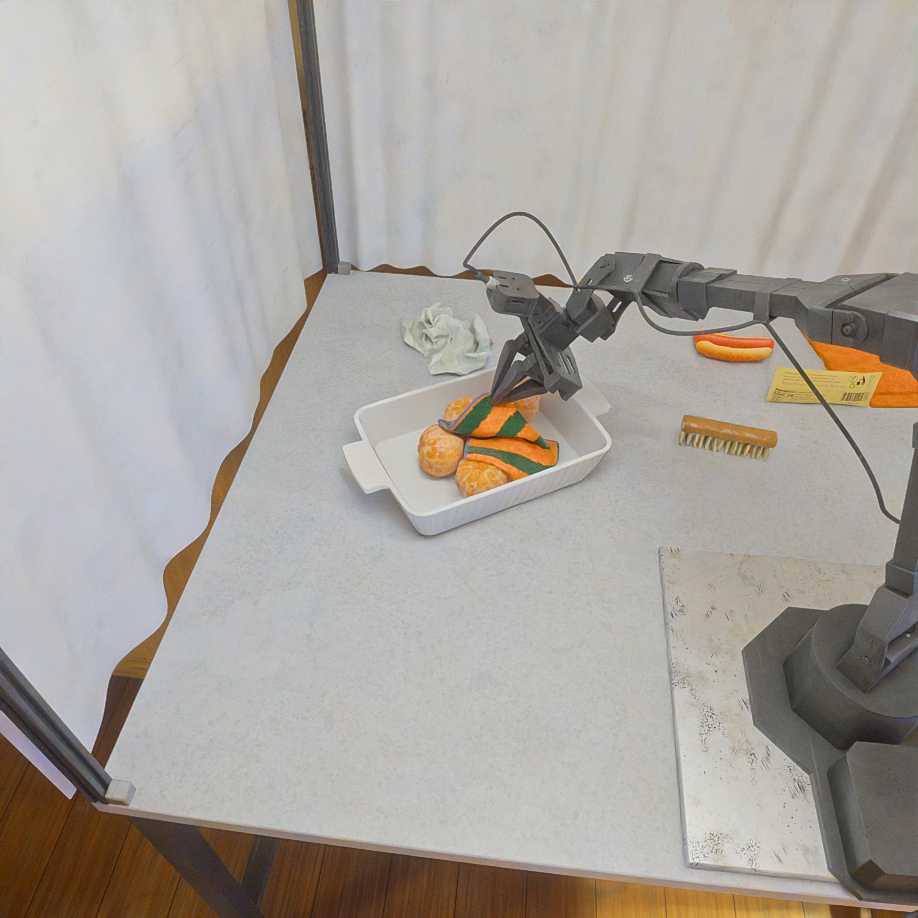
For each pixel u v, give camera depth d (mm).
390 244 1321
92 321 649
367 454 902
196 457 879
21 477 581
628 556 891
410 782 694
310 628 810
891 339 510
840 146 1102
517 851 653
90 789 642
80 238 609
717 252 1258
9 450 562
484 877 1325
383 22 1062
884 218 1193
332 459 995
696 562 872
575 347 1187
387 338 1191
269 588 845
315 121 1133
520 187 1211
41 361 565
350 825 665
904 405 1104
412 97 1127
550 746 722
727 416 1077
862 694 667
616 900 1302
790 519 939
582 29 1041
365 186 1228
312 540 896
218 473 1001
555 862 647
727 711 739
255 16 911
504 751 718
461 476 898
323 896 1295
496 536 908
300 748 714
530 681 771
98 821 1372
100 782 660
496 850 653
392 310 1248
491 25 1052
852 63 1026
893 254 1219
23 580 591
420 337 1193
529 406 986
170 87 724
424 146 1186
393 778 696
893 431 1064
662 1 993
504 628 816
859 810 620
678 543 907
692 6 1001
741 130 1111
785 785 687
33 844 1337
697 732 723
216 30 833
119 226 660
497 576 866
